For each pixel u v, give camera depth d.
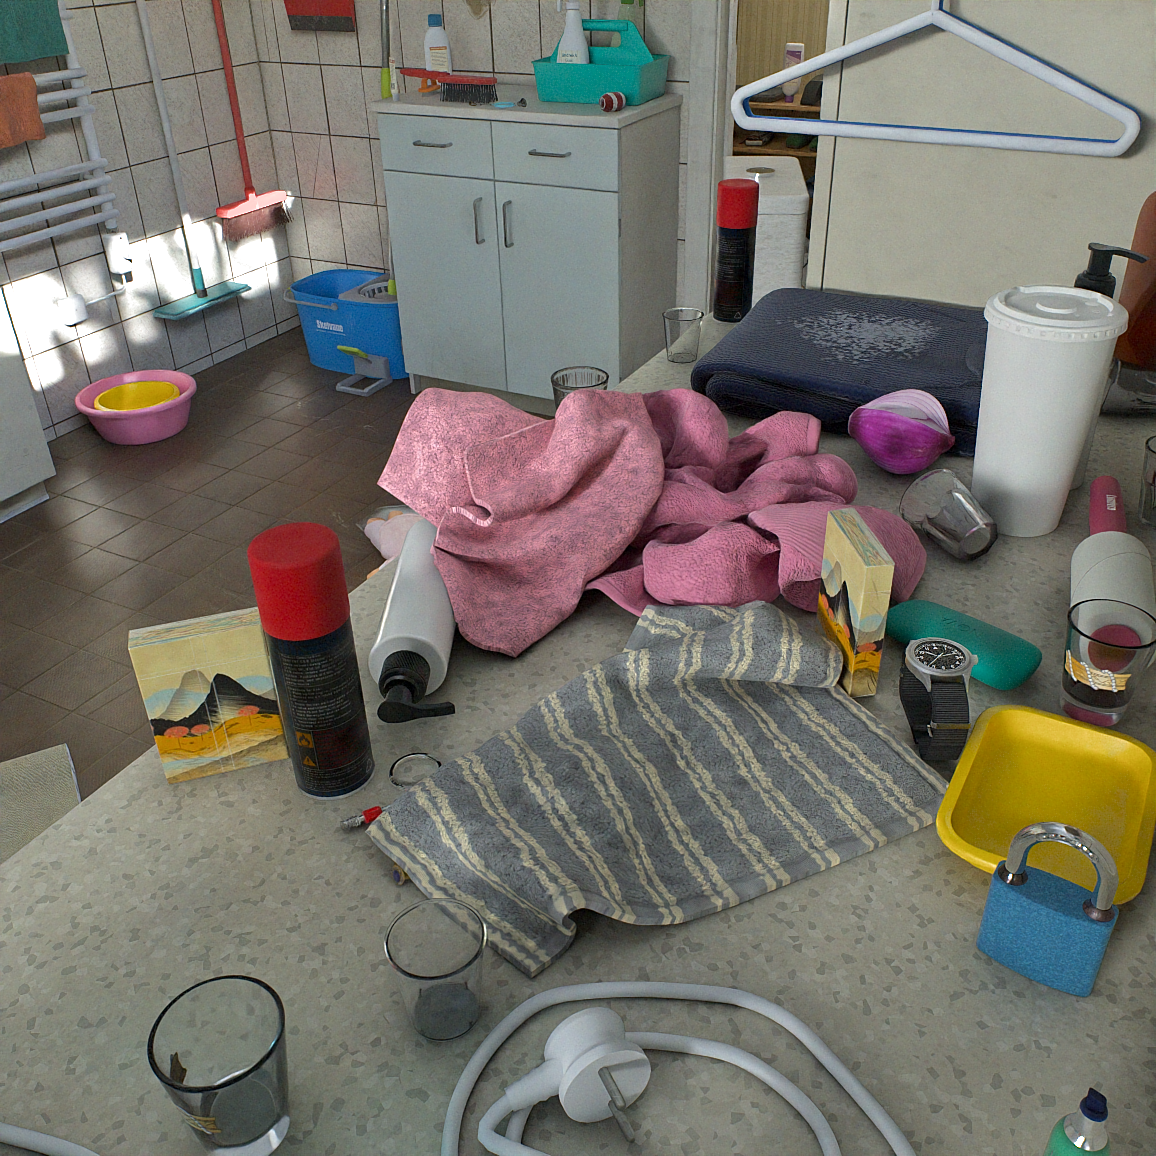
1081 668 0.608
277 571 0.514
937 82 1.063
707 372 0.987
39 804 1.816
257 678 0.586
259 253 3.687
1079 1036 0.458
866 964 0.491
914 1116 0.430
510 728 0.637
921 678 0.591
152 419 3.048
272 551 0.523
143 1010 0.480
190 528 2.682
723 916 0.516
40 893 0.538
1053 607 0.729
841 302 1.113
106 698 2.114
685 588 0.712
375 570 2.434
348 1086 0.447
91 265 3.123
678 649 0.635
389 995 0.483
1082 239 1.068
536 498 0.728
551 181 2.793
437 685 0.656
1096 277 0.792
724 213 1.160
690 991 0.475
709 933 0.508
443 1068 0.453
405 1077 0.449
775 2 4.477
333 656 0.547
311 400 3.352
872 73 1.086
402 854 0.539
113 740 2.006
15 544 2.635
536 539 0.724
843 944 0.501
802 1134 0.425
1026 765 0.594
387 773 0.606
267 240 3.706
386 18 3.117
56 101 2.911
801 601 0.725
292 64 3.438
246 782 0.603
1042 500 0.790
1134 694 0.649
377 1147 0.424
